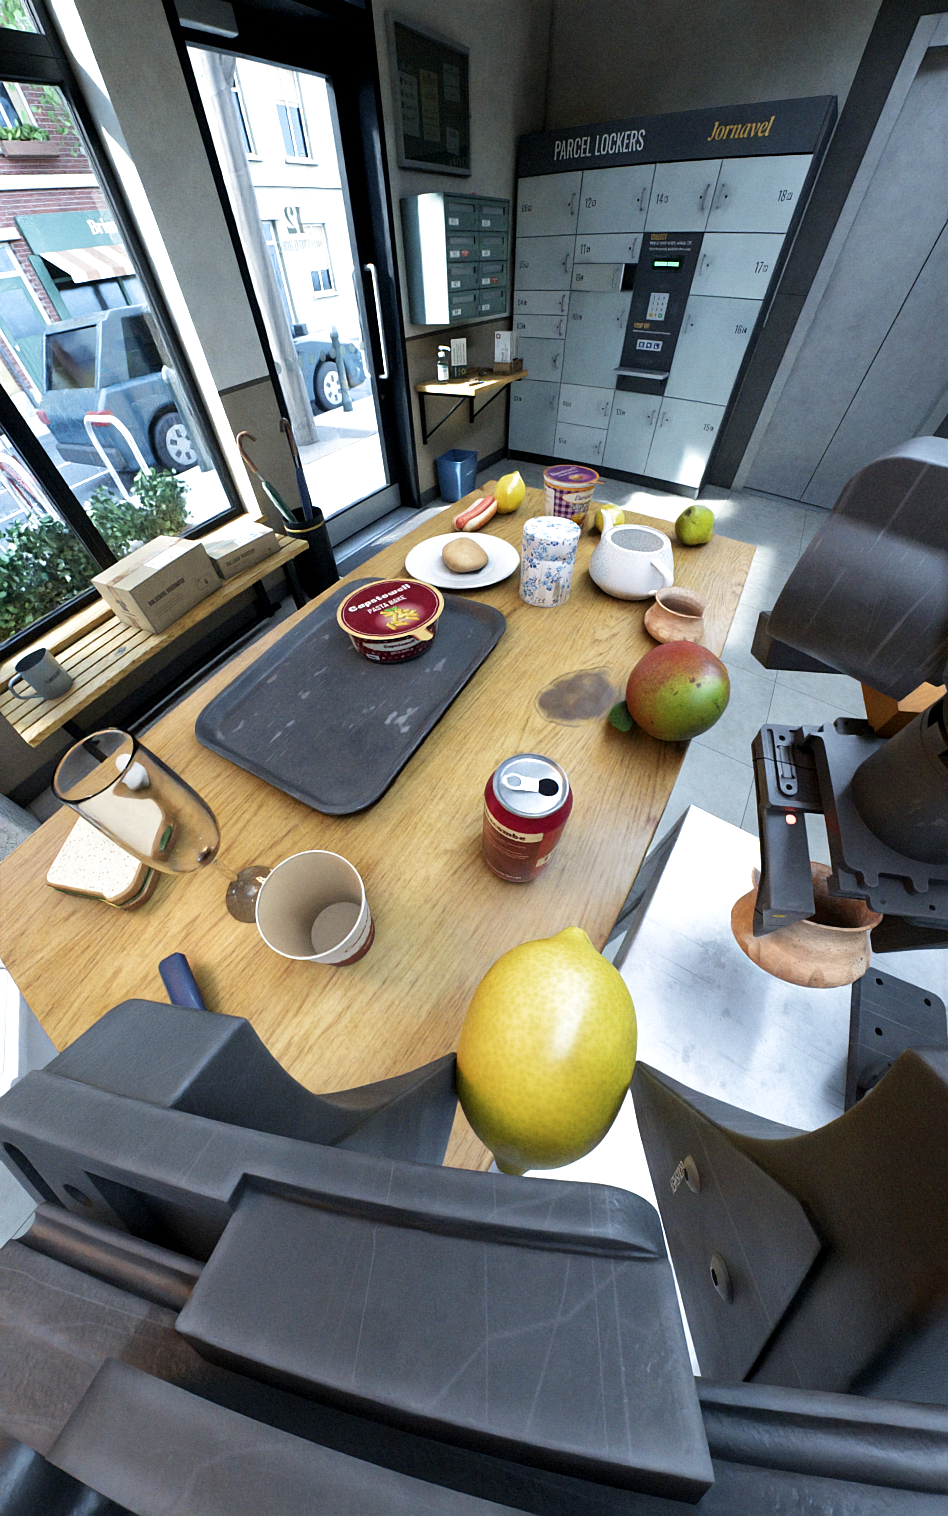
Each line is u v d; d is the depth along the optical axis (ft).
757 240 5.923
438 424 8.244
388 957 1.158
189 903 1.268
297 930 1.107
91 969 1.155
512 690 1.704
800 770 0.649
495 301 7.218
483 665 1.796
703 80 5.580
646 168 5.954
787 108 4.784
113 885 1.199
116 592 4.575
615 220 6.654
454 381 7.785
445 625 1.949
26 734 4.110
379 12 4.101
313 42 4.086
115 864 1.240
